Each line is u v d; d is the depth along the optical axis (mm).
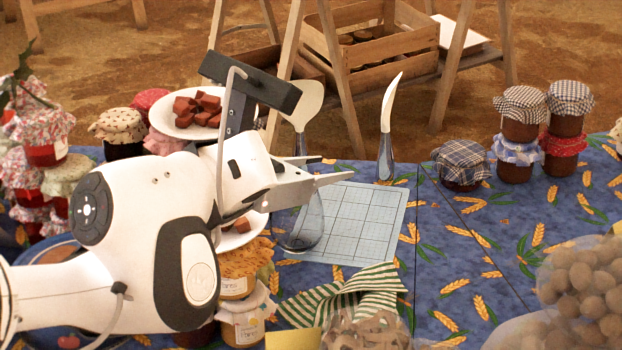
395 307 1397
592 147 1807
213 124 1502
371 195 1651
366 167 1735
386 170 1673
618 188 1683
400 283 1432
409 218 1596
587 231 1569
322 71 3173
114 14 4248
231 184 955
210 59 1005
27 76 1459
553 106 1637
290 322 1363
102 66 3785
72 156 1430
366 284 1401
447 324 1366
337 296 1393
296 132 1643
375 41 3072
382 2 3399
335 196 1647
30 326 887
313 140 3295
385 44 3102
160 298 873
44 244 1378
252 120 995
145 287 875
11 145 1471
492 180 1702
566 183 1696
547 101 1658
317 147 3254
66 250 1366
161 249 877
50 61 3819
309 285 1439
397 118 3440
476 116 3460
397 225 1573
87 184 874
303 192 1059
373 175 1712
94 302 923
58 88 3614
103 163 1577
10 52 3889
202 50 3927
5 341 746
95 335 968
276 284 1440
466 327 1361
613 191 1675
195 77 3709
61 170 1395
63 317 921
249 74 974
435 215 1604
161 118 1519
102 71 3746
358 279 1412
